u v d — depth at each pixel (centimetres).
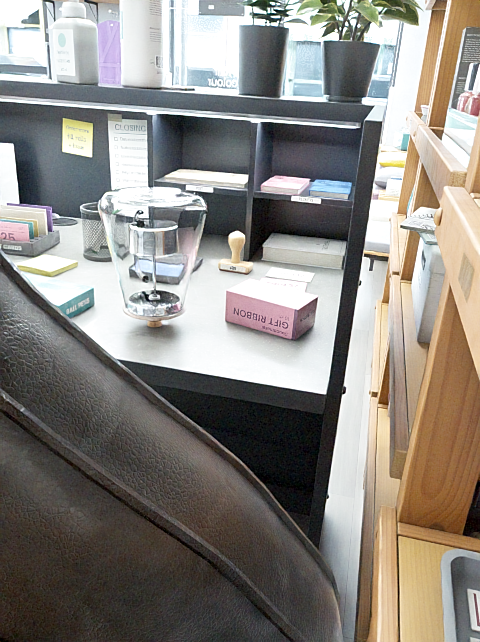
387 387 149.6
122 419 15.5
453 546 58.4
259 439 149.8
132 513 14.6
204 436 17.9
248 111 101.5
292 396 68.4
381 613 50.3
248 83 107.7
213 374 70.1
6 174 129.8
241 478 18.3
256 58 105.2
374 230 258.9
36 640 14.2
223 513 16.5
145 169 129.5
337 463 174.6
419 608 51.2
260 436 150.4
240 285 85.8
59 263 103.1
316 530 76.5
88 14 557.1
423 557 56.8
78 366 15.5
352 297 62.7
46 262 103.2
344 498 160.1
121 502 14.5
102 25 531.3
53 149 133.1
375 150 56.3
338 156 118.5
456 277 35.4
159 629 14.9
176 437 16.8
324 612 19.6
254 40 104.0
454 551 54.1
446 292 51.1
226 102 101.8
